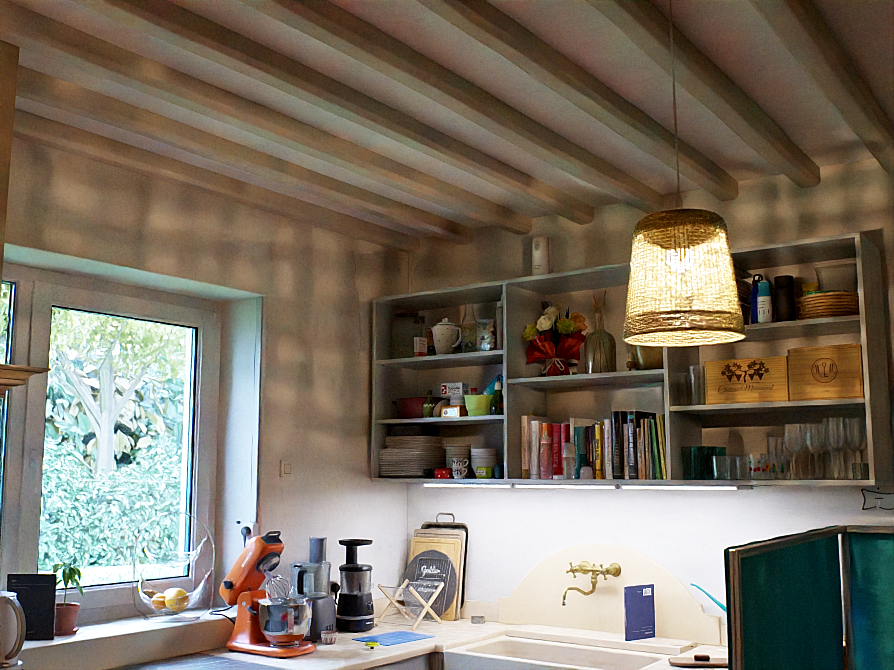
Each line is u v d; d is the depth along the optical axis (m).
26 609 3.300
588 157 3.683
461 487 4.732
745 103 3.098
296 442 4.312
